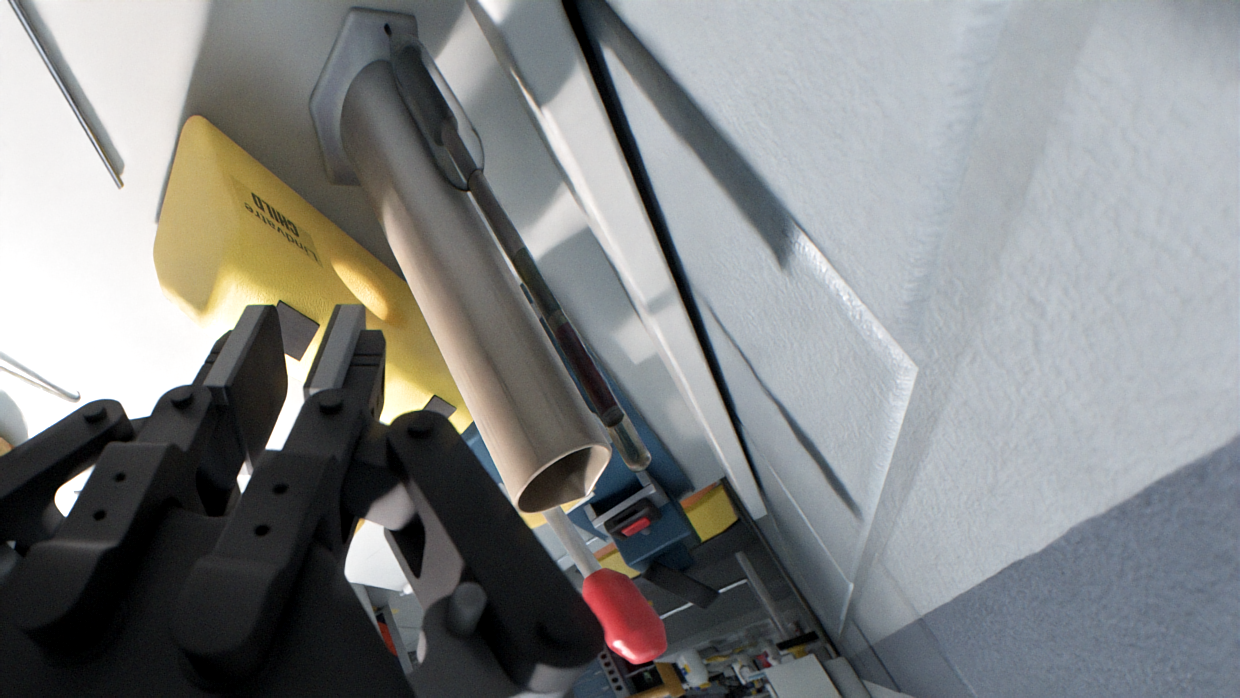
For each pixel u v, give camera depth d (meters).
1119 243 0.051
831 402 0.170
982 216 0.069
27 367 0.303
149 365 0.323
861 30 0.065
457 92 0.237
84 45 0.193
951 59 0.056
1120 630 0.091
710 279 0.229
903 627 0.290
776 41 0.082
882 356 0.116
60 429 0.093
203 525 0.077
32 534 0.093
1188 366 0.052
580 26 0.193
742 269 0.176
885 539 0.222
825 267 0.120
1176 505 0.063
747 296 0.190
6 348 0.289
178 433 0.088
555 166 0.279
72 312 0.281
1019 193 0.062
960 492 0.119
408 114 0.202
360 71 0.215
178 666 0.065
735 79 0.102
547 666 0.058
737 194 0.139
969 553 0.136
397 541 0.095
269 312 0.108
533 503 0.186
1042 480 0.086
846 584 0.416
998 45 0.054
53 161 0.221
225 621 0.057
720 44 0.099
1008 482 0.097
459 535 0.069
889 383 0.121
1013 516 0.102
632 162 0.245
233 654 0.056
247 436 0.107
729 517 1.291
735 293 0.203
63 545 0.067
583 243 0.327
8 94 0.199
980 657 0.184
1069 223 0.055
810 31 0.073
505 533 0.068
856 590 0.404
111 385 0.329
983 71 0.056
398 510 0.091
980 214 0.069
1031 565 0.107
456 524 0.070
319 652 0.063
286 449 0.082
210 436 0.094
